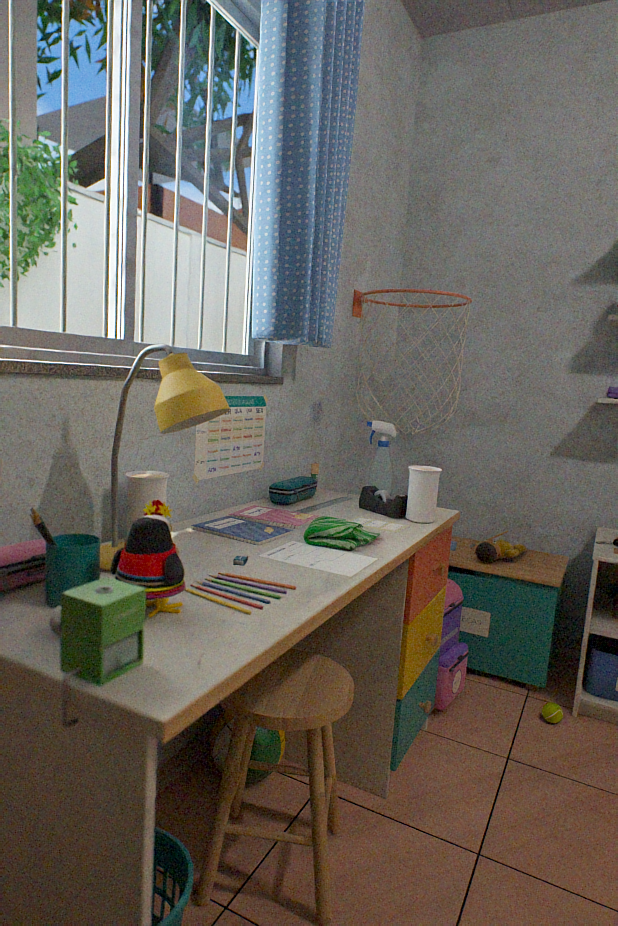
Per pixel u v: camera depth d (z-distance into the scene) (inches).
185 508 60.28
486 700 84.62
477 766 69.67
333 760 55.86
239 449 67.66
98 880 28.65
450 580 84.69
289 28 59.68
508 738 75.69
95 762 27.95
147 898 27.69
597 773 69.83
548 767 70.35
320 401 84.70
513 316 99.64
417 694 67.04
